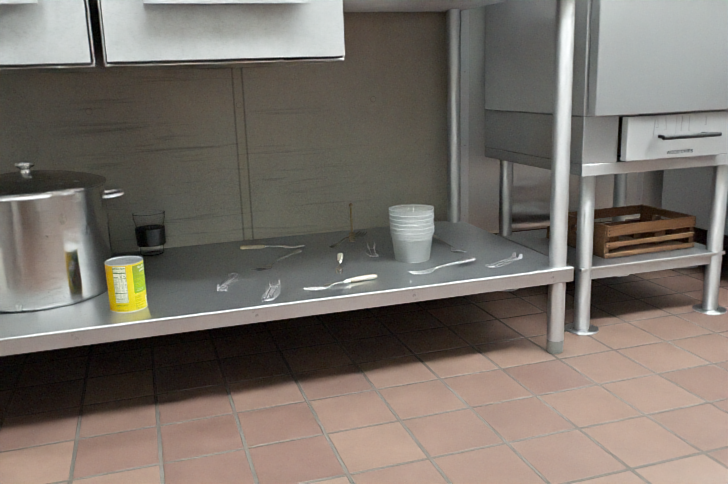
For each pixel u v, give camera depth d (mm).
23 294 1471
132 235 2038
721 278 2311
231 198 2101
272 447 1347
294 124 2112
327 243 2015
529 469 1244
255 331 1968
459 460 1280
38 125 1906
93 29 1366
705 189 2271
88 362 1787
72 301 1521
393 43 2152
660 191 2558
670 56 1700
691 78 1730
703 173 2272
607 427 1380
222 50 1328
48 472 1285
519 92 1989
